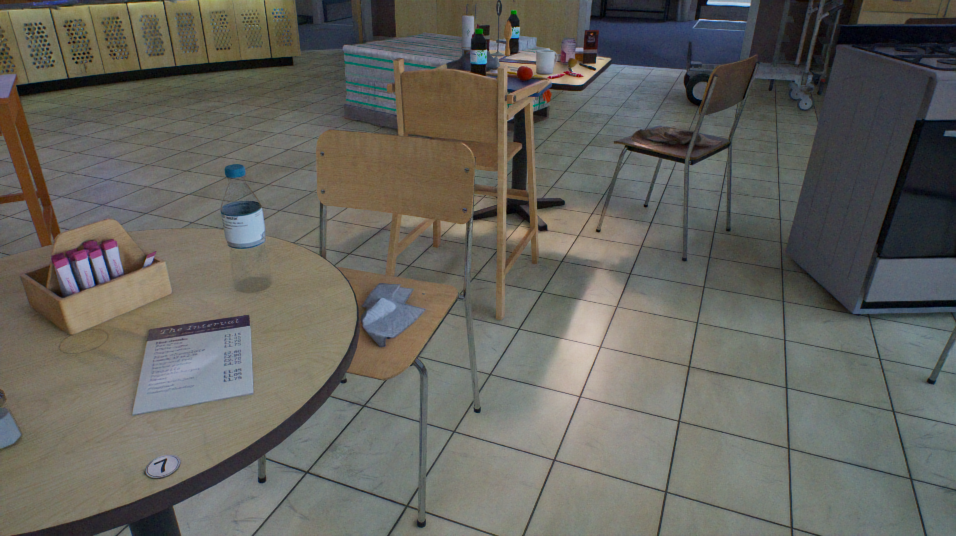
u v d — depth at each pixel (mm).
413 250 2981
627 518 1626
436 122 2299
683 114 5252
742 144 4517
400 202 1712
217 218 3295
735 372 2170
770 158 4240
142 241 1302
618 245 3045
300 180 3804
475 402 1956
